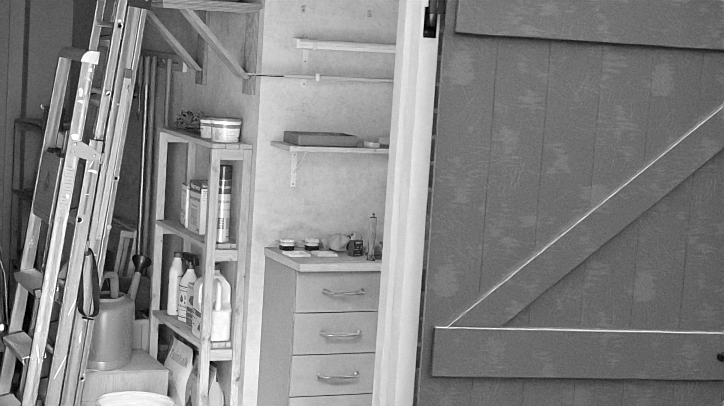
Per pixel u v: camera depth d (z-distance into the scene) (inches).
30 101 320.85
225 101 231.44
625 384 144.42
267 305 220.30
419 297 141.10
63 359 212.71
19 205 326.27
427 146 139.28
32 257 224.36
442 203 138.15
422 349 139.61
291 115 220.13
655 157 141.81
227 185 222.05
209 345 221.42
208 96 238.91
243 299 222.65
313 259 212.77
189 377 232.50
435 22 137.76
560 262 140.52
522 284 140.01
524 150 139.16
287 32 218.11
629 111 140.85
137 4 214.74
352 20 222.06
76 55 212.00
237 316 222.63
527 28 136.82
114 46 211.69
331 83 222.05
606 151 140.89
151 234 266.99
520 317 141.23
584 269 141.97
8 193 327.08
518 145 138.97
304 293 210.72
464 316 139.20
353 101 223.90
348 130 224.21
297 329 211.03
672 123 141.93
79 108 209.55
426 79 138.30
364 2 222.46
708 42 140.75
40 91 321.46
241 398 223.63
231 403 224.13
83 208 211.43
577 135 140.07
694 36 140.37
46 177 217.37
